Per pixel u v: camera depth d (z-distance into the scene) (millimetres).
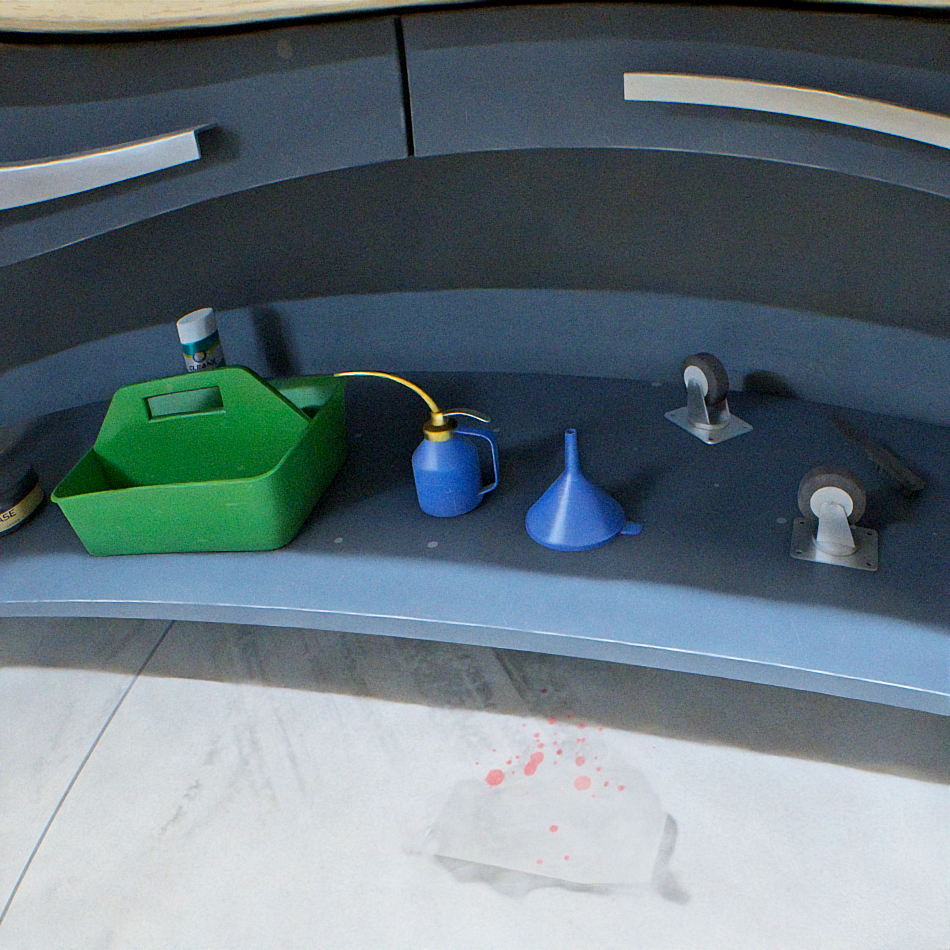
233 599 990
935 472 1113
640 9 339
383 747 1110
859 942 957
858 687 911
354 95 407
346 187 1014
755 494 1072
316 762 1100
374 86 401
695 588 974
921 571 995
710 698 1143
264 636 1228
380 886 1003
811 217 976
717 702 1140
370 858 1023
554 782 1076
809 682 920
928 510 1063
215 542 1027
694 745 1103
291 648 1212
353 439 1171
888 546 1019
